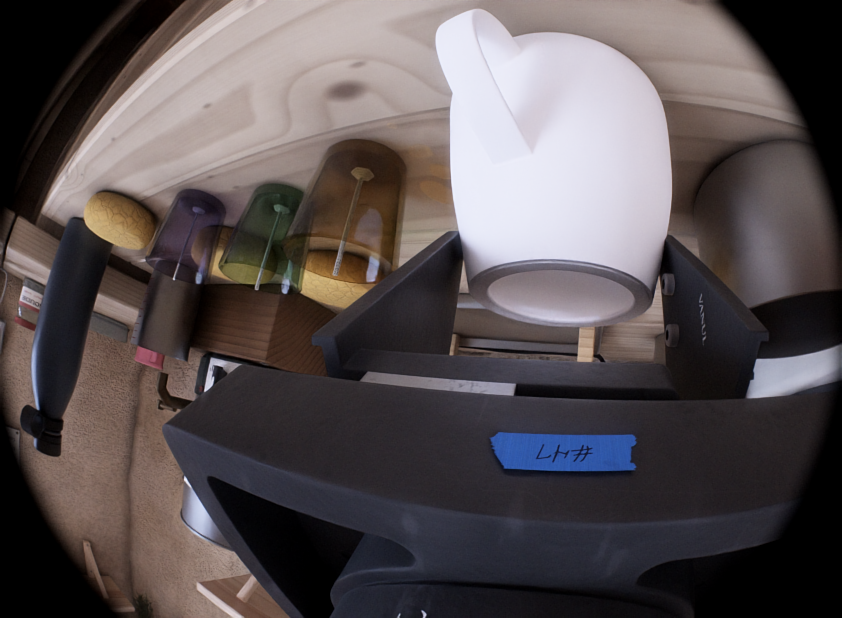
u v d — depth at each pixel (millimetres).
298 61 128
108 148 184
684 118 113
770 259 94
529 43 99
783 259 89
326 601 71
